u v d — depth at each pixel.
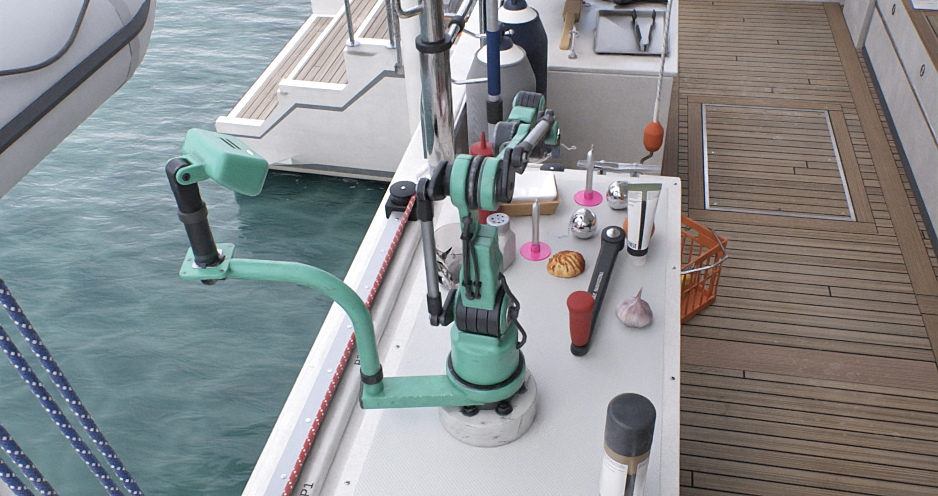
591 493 1.099
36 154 1.867
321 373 1.276
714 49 3.971
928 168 2.882
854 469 2.109
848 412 2.251
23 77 1.779
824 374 2.359
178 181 0.928
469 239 0.974
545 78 2.370
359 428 1.256
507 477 1.124
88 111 2.047
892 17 3.463
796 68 3.789
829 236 2.839
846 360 2.397
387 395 1.127
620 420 0.938
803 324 2.517
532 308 1.381
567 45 2.618
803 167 3.168
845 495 2.052
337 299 1.020
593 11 2.854
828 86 3.648
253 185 0.962
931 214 2.812
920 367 2.365
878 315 2.534
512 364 1.116
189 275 1.002
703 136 3.368
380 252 1.501
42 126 1.843
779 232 2.867
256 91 4.979
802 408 2.267
